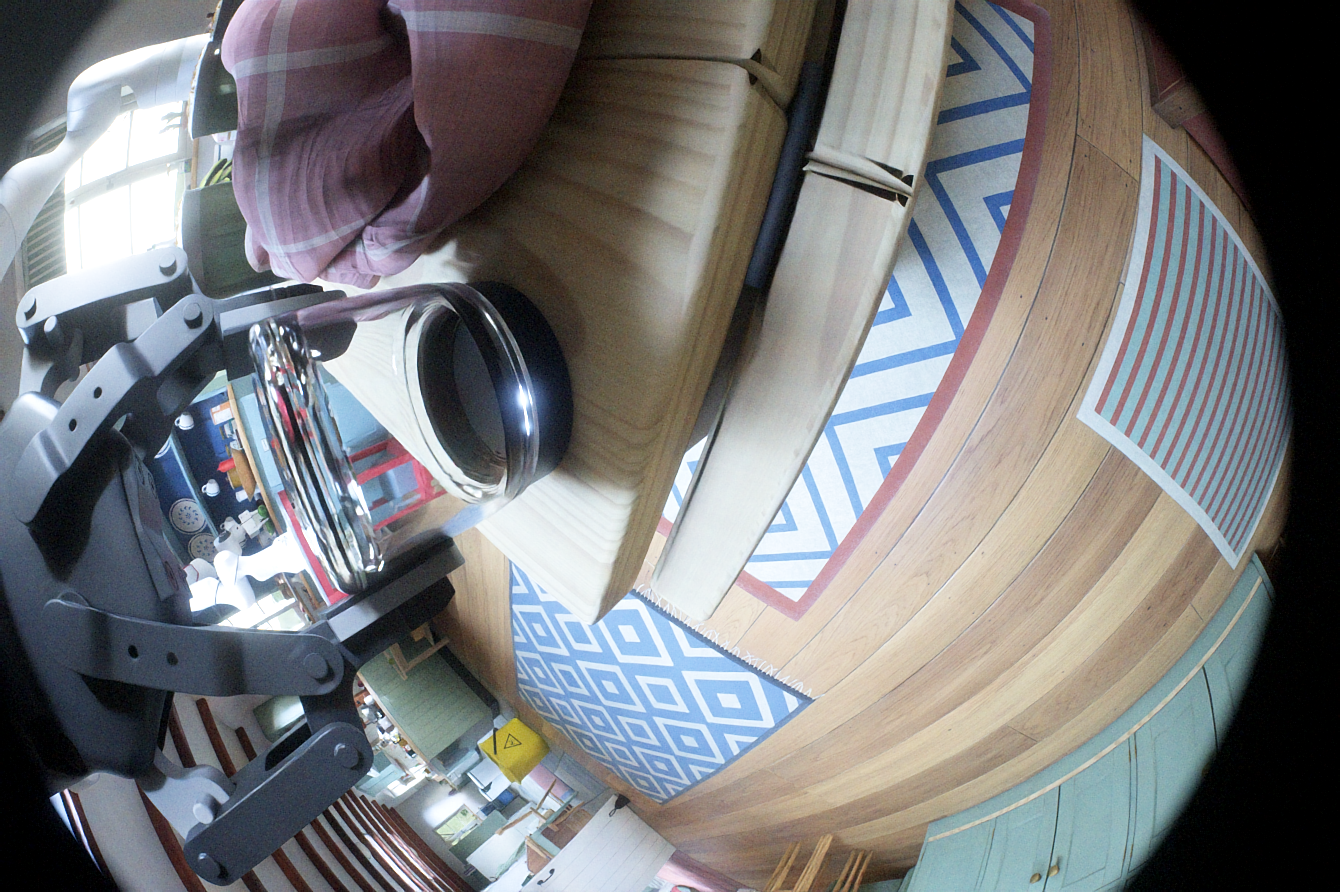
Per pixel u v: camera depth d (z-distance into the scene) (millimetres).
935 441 648
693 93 58
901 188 68
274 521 1597
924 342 604
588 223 83
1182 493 242
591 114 71
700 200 67
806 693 1041
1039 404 487
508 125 65
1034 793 472
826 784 1117
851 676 924
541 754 2805
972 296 517
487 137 66
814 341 93
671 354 84
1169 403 257
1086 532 450
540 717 2599
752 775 1361
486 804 6063
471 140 66
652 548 1217
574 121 74
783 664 1060
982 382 556
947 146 437
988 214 442
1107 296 328
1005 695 622
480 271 109
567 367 101
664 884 3490
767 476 113
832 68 62
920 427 656
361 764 53
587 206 81
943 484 658
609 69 64
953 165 447
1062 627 503
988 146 386
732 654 1166
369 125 77
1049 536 516
